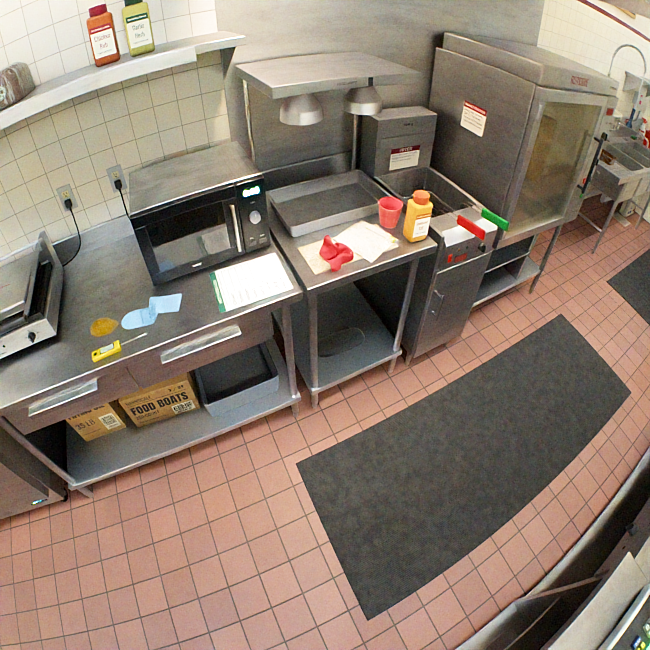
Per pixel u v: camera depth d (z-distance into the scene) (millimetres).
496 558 1396
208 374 1895
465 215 1559
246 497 1660
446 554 1432
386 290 2054
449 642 1178
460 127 1670
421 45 1574
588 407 1858
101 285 1333
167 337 1147
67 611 1212
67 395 1067
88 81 852
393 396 2016
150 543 1488
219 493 1671
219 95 1380
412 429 1866
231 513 1606
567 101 1252
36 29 857
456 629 1211
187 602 1321
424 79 1719
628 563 601
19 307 1003
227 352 1316
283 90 1011
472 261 1637
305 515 1601
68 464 1530
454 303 1812
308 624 1276
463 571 1378
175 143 1430
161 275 1279
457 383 2041
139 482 1690
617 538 1220
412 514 1571
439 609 1280
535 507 1529
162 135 1380
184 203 1146
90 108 1159
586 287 2587
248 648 1204
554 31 1777
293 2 1226
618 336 2225
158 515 1582
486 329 2318
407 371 2124
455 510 1565
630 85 2366
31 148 1122
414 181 1925
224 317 1200
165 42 1138
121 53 1086
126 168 1393
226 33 1106
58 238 1417
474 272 1710
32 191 1227
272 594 1362
